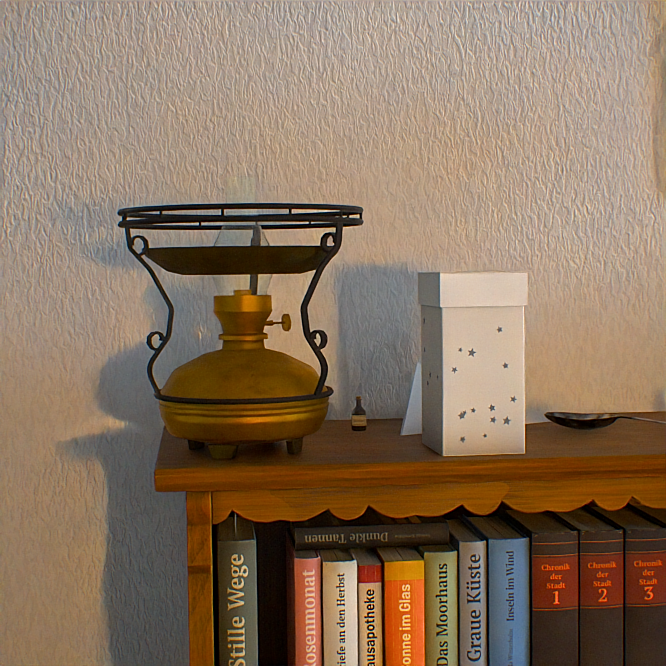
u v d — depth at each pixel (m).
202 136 1.550
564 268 1.607
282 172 1.562
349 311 1.580
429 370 1.318
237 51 1.549
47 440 1.547
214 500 1.263
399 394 1.592
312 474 1.221
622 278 1.616
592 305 1.614
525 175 1.596
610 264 1.613
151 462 1.562
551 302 1.607
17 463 1.544
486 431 1.270
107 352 1.550
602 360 1.618
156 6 1.536
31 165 1.529
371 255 1.579
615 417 1.417
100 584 1.562
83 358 1.547
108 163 1.539
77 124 1.532
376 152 1.574
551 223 1.603
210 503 1.243
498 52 1.584
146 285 1.551
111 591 1.564
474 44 1.581
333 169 1.569
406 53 1.572
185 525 1.570
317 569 1.288
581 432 1.431
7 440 1.542
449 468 1.235
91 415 1.551
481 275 1.259
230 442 1.252
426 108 1.578
